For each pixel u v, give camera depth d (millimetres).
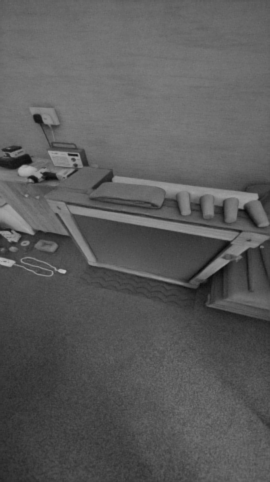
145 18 572
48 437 728
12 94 894
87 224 813
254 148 833
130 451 703
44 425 752
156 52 634
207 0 514
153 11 555
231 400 814
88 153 1097
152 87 726
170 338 998
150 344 976
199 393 830
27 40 694
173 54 627
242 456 696
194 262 885
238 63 607
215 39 574
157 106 781
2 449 704
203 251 764
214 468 675
